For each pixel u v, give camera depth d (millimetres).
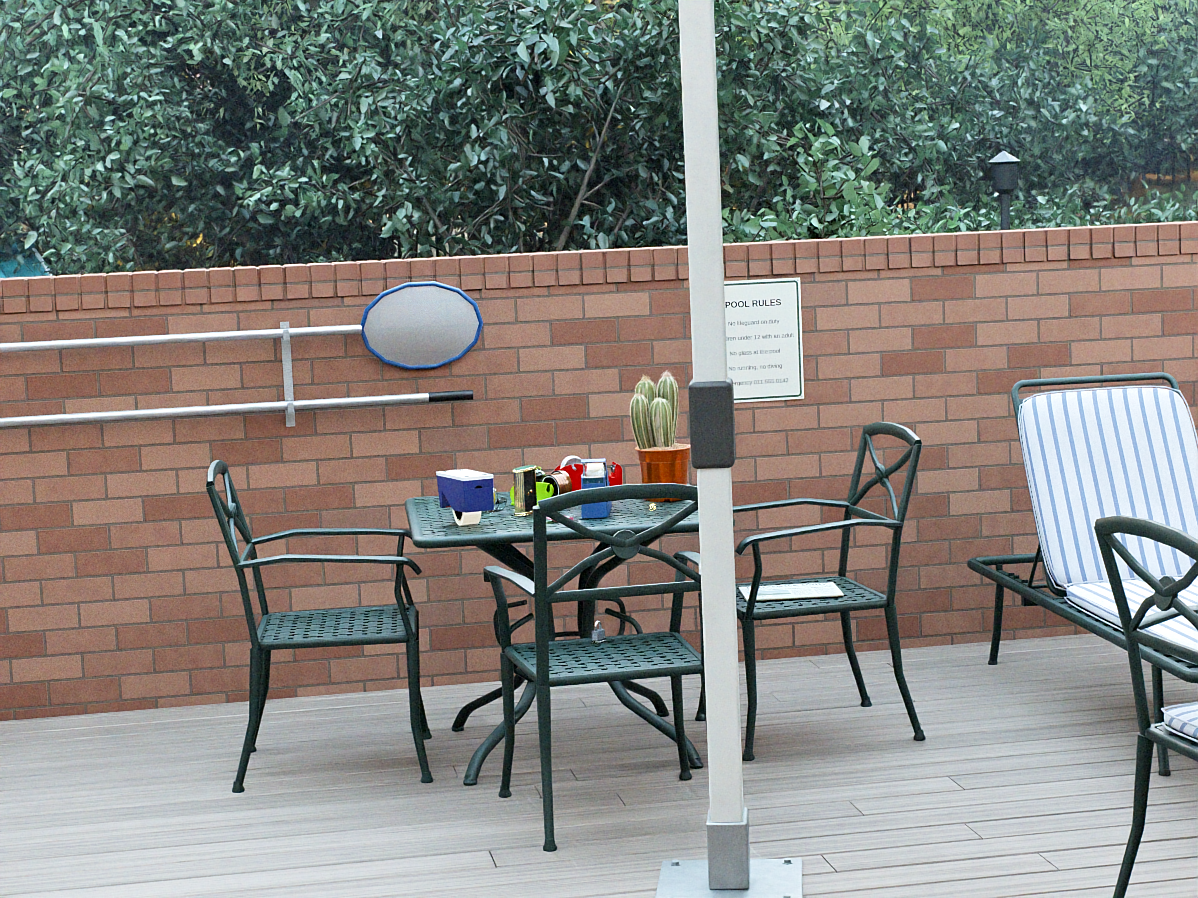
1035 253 7575
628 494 5340
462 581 7358
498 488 7346
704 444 4900
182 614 7209
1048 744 6247
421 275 7219
